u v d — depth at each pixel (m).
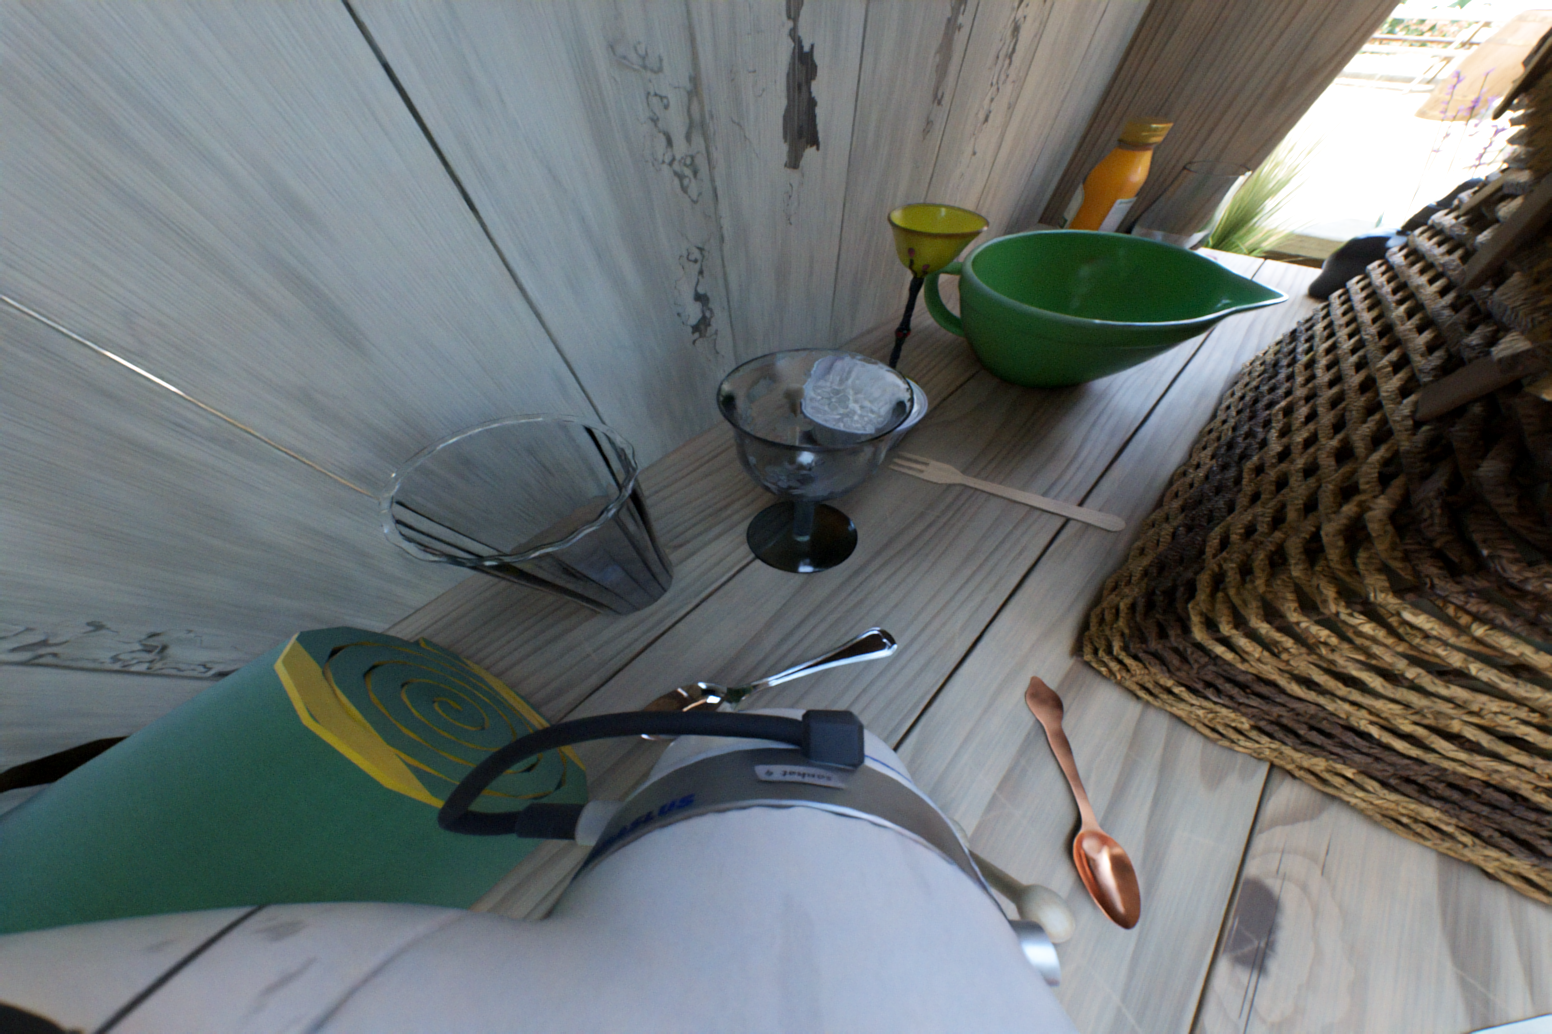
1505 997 0.165
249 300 0.137
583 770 0.195
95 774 0.114
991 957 0.052
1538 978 0.168
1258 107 0.438
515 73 0.146
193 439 0.149
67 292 0.114
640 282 0.230
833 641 0.254
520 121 0.155
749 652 0.251
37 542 0.139
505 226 0.172
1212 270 0.336
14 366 0.115
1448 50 5.415
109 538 0.150
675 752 0.124
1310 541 0.152
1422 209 0.399
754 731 0.090
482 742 0.160
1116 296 0.395
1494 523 0.105
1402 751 0.148
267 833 0.104
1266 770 0.211
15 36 0.090
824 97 0.236
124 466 0.141
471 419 0.214
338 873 0.107
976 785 0.210
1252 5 0.397
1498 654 0.110
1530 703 0.114
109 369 0.126
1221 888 0.185
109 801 0.106
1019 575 0.278
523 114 0.154
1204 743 0.219
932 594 0.271
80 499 0.139
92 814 0.105
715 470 0.338
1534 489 0.109
